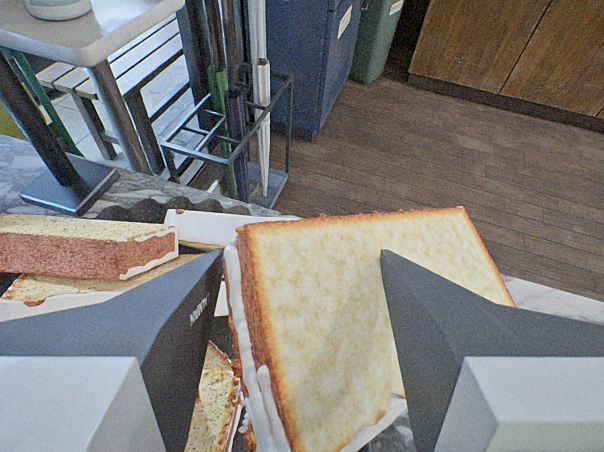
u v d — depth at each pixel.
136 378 0.056
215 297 0.105
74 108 1.757
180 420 0.076
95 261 0.184
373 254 0.118
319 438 0.082
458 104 2.066
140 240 0.196
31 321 0.067
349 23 1.576
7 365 0.054
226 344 0.252
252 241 0.095
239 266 0.099
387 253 0.112
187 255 0.252
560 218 1.553
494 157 1.784
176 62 2.119
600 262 1.418
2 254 0.186
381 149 1.751
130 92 1.172
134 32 0.405
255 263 0.093
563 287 1.329
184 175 1.393
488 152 1.805
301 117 1.632
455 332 0.065
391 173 1.647
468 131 1.906
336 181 1.584
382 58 2.056
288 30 1.346
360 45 1.960
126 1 0.467
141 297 0.078
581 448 0.050
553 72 1.821
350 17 1.557
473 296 0.080
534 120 2.025
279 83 1.533
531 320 0.069
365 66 2.025
